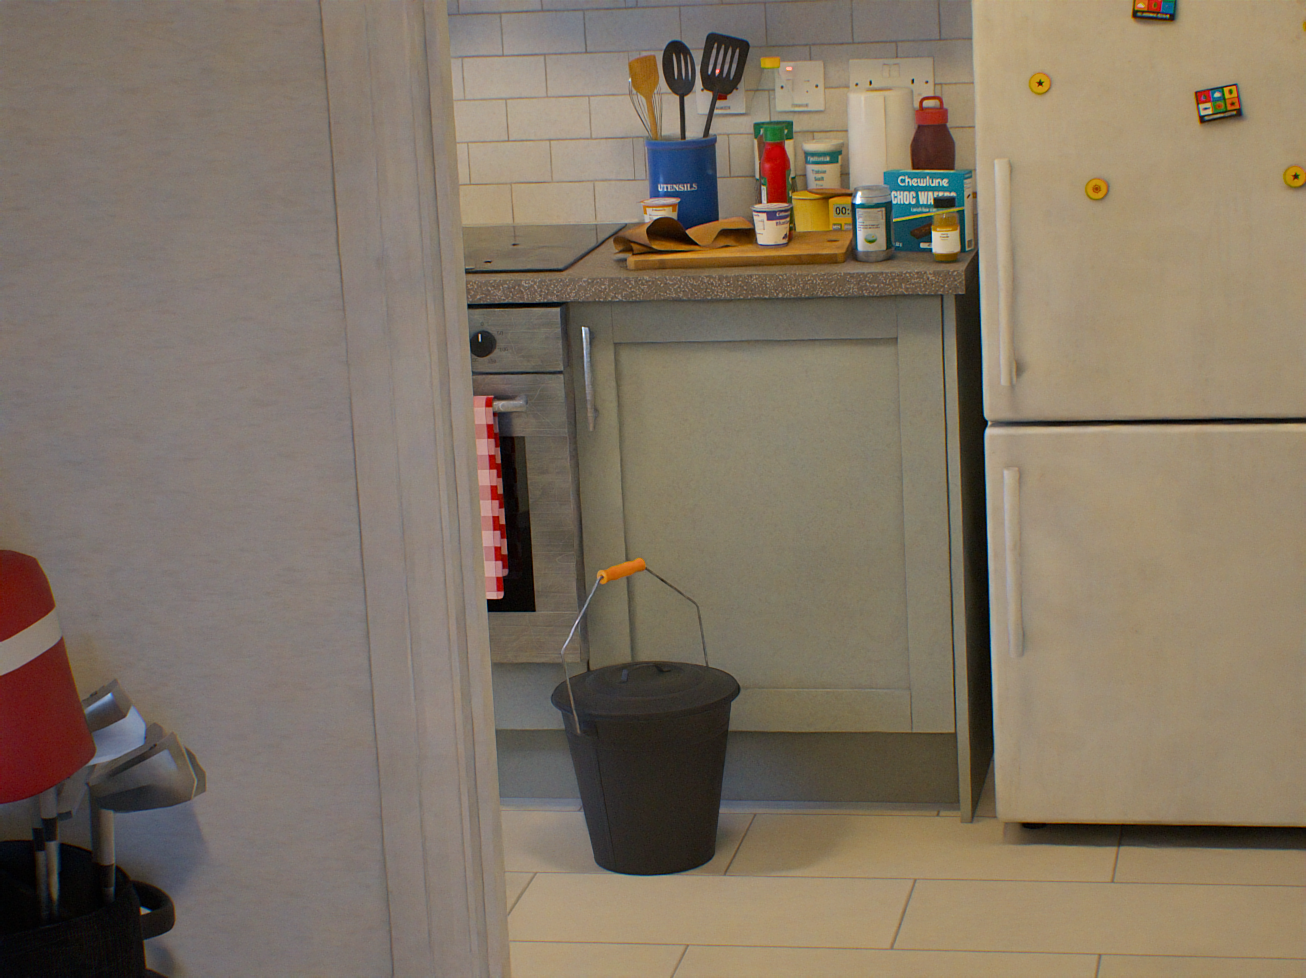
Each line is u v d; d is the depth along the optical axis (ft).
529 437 16.793
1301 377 15.687
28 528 9.131
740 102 18.192
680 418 16.779
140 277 8.893
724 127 18.275
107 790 8.314
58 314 8.966
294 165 8.731
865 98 17.600
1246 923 15.299
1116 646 16.175
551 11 18.321
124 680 9.179
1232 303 15.672
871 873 16.258
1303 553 15.881
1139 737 16.259
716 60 18.060
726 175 18.335
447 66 8.748
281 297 8.825
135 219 8.857
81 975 8.292
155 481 9.022
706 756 16.294
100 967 8.330
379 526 8.867
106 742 8.227
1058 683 16.278
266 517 8.980
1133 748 16.278
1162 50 15.464
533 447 16.802
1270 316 15.650
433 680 8.956
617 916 15.840
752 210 18.351
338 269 8.774
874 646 16.851
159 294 8.893
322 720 9.086
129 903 8.444
